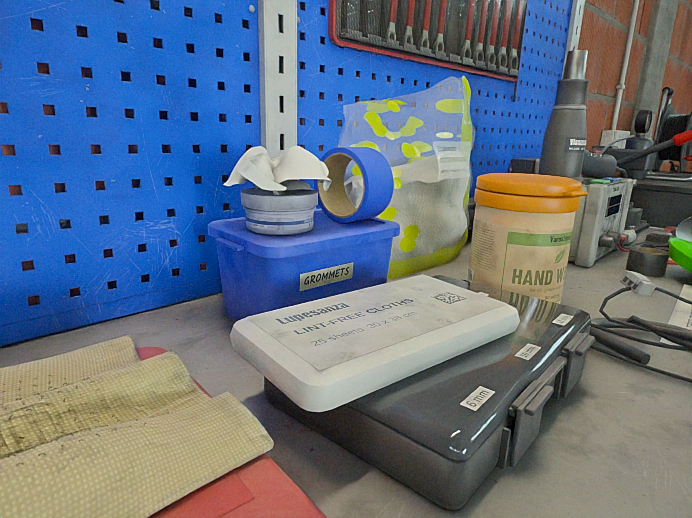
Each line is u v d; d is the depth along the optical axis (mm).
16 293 462
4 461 179
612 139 1718
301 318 356
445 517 279
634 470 323
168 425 234
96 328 517
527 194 532
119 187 510
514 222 547
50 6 432
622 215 921
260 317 356
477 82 979
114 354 325
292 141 651
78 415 243
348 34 679
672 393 423
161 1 500
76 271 497
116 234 519
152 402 263
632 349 472
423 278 463
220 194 601
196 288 605
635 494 302
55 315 492
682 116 1804
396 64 787
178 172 555
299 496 214
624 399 411
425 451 279
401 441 291
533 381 337
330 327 342
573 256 828
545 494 299
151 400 264
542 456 334
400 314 371
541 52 1158
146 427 226
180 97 537
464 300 406
